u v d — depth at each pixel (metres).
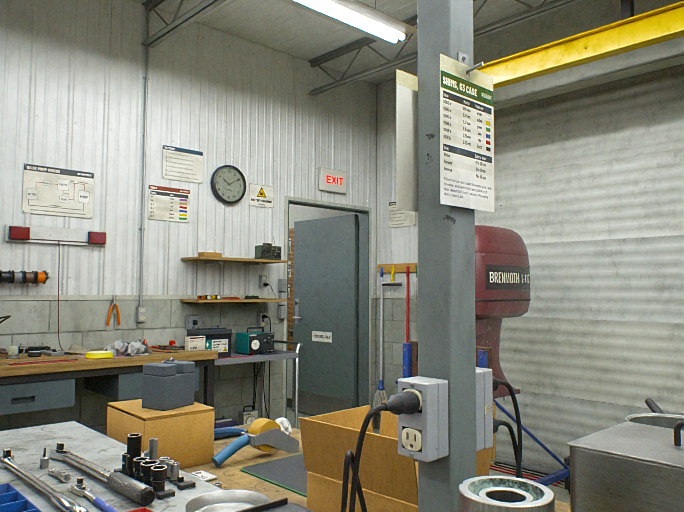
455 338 0.818
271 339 4.539
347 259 5.860
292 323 6.604
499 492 0.665
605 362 4.028
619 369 3.953
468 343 0.838
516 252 3.663
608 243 4.065
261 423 1.750
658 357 3.783
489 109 0.881
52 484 1.196
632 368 3.894
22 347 3.462
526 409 4.417
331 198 5.373
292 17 4.411
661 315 3.801
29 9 3.706
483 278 3.440
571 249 4.253
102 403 3.908
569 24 4.088
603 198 4.120
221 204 4.586
